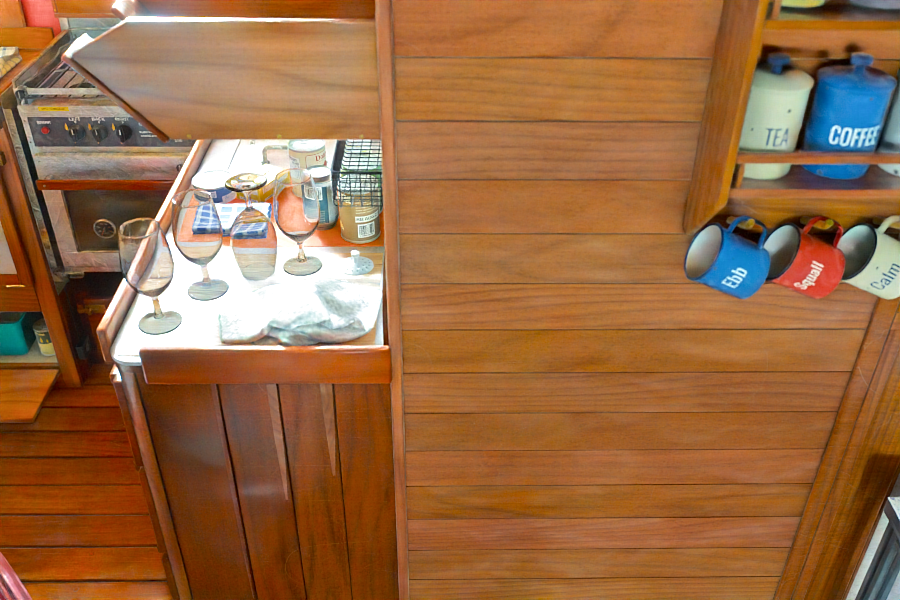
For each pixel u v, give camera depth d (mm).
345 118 1197
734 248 1221
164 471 1572
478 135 1211
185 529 1660
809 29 1008
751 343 1427
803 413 1517
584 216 1287
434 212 1278
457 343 1416
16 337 2718
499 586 1771
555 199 1270
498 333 1406
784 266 1306
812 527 1671
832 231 1309
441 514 1647
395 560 1722
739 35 1052
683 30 1133
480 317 1388
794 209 1268
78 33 2699
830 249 1240
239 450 1546
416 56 1146
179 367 1405
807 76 1105
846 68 1127
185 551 1696
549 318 1391
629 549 1714
